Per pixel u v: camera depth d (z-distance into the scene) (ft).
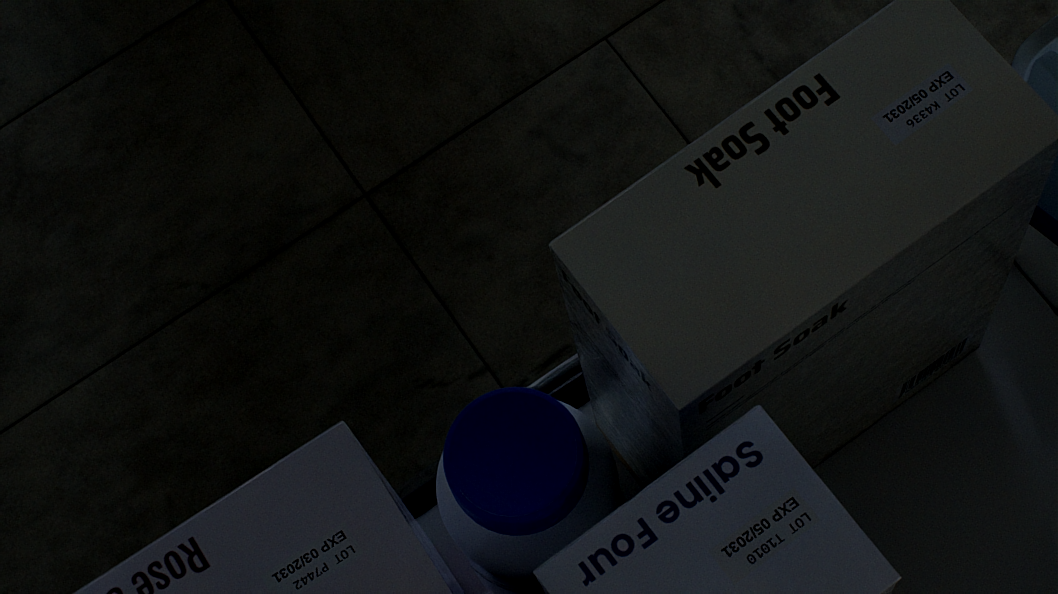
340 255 6.273
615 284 1.619
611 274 1.623
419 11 6.560
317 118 6.459
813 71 1.669
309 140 6.433
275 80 6.528
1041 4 6.312
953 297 1.894
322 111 6.466
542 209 6.251
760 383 1.681
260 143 6.449
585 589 1.488
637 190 1.647
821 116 1.653
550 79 6.414
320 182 6.374
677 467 1.514
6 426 6.191
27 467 6.133
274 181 6.394
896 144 1.636
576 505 1.824
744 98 6.311
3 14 6.738
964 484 2.159
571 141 6.325
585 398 2.229
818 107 1.656
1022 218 1.797
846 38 1.676
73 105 6.580
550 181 6.283
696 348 1.592
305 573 1.635
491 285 6.177
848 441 2.183
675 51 6.399
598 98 6.370
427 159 6.360
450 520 1.864
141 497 6.055
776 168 1.640
